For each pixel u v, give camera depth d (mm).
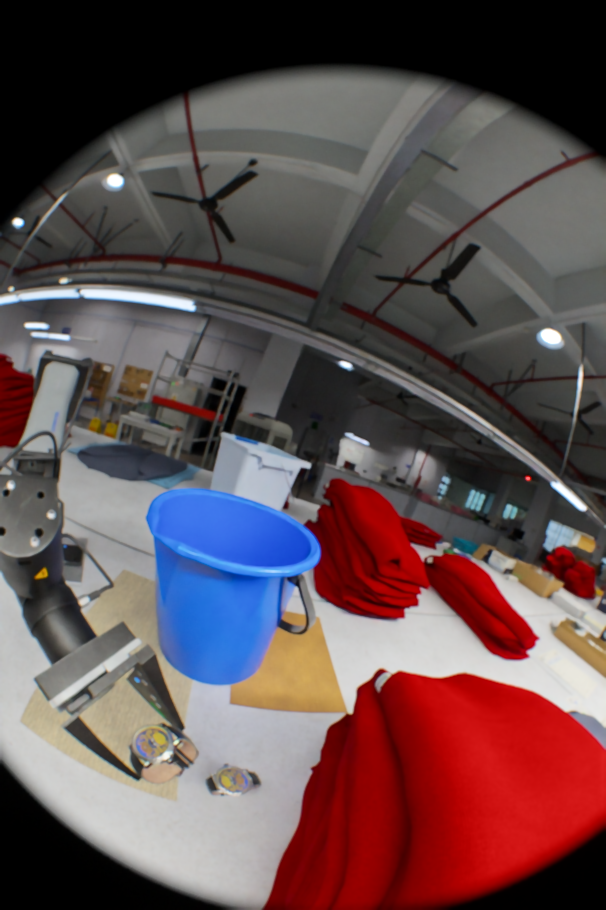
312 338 1480
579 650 712
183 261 2846
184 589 279
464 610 885
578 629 804
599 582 5137
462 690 232
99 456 992
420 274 3396
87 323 4217
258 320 1372
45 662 161
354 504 901
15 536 66
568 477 6762
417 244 2672
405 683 224
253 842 88
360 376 10262
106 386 4927
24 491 82
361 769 133
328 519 1035
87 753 92
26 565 71
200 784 152
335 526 966
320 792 158
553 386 4616
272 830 116
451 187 1347
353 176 1254
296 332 1449
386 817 77
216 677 326
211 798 137
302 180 1761
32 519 81
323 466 6718
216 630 296
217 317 5364
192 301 1242
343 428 10639
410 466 16788
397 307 4747
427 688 216
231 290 3669
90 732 64
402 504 7316
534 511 7565
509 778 76
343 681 452
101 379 4880
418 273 3389
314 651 513
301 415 10140
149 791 101
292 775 218
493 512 15512
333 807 102
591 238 861
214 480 992
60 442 170
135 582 463
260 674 397
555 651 734
